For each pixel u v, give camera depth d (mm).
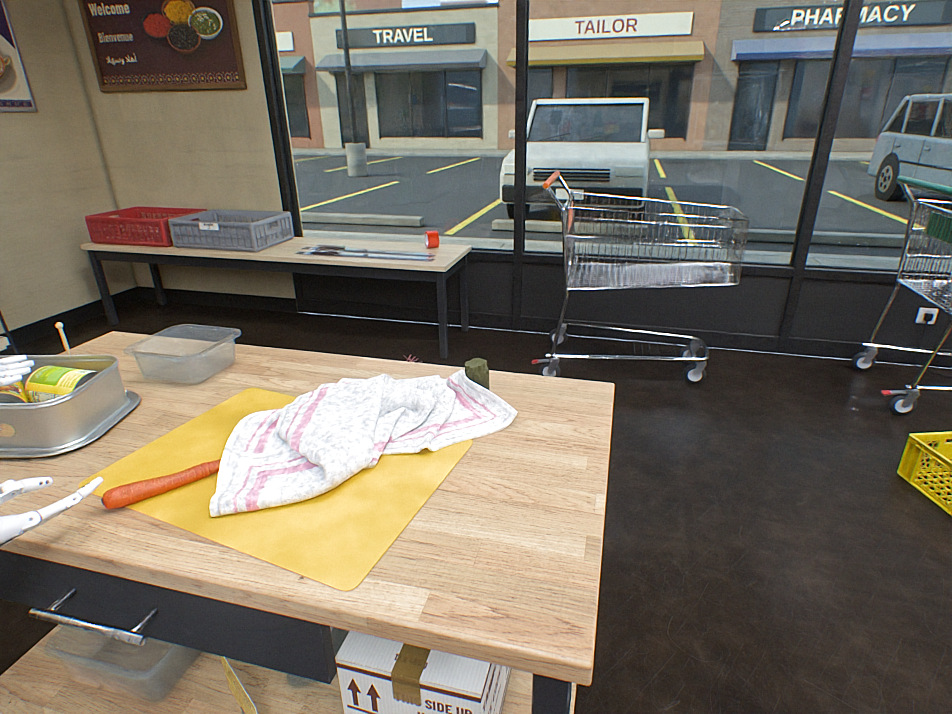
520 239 3238
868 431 2345
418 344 3277
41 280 3424
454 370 1104
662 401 2604
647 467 2121
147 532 682
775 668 1352
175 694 1082
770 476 2062
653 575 1626
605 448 842
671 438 2308
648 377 2841
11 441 836
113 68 3480
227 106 3389
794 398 2620
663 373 2883
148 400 999
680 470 2101
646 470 2103
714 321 3151
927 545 1728
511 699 1065
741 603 1531
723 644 1414
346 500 732
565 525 686
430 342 3304
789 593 1561
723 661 1370
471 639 540
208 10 3187
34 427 827
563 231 2470
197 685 1098
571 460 814
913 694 1288
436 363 3024
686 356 2958
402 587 598
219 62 3289
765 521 1836
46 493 754
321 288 3735
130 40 3379
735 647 1405
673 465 2131
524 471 790
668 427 2389
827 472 2082
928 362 2329
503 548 651
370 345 3270
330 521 695
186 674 1120
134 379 1080
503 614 565
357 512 710
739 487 2003
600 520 694
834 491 1977
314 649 628
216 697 1075
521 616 562
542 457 822
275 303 3849
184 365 1138
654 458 2176
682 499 1944
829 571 1634
